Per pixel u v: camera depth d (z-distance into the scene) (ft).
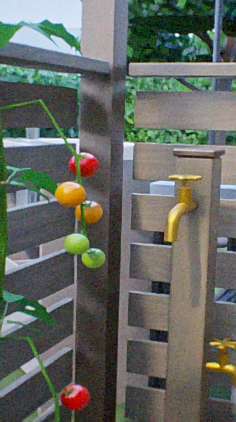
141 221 5.105
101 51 4.712
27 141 6.362
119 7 4.707
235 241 8.159
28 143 6.137
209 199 4.271
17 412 4.364
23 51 3.586
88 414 5.178
